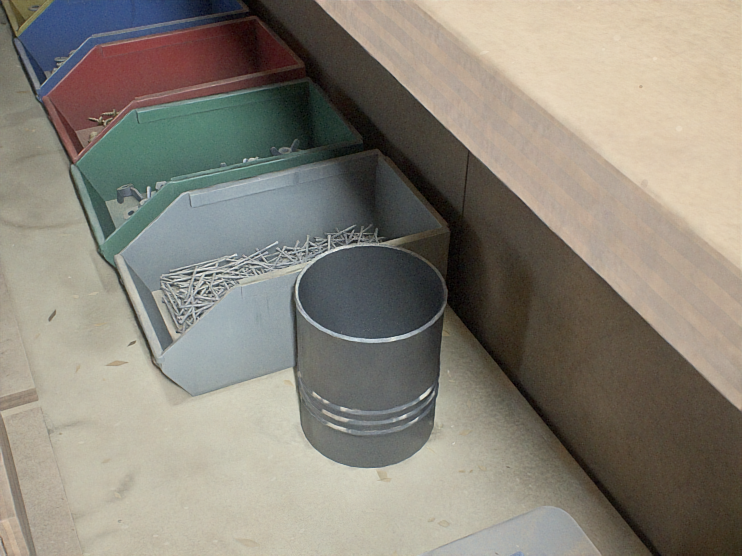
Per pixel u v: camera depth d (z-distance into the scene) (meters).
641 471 0.502
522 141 0.141
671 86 0.139
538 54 0.146
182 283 0.636
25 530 0.438
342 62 0.731
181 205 0.621
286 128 0.763
